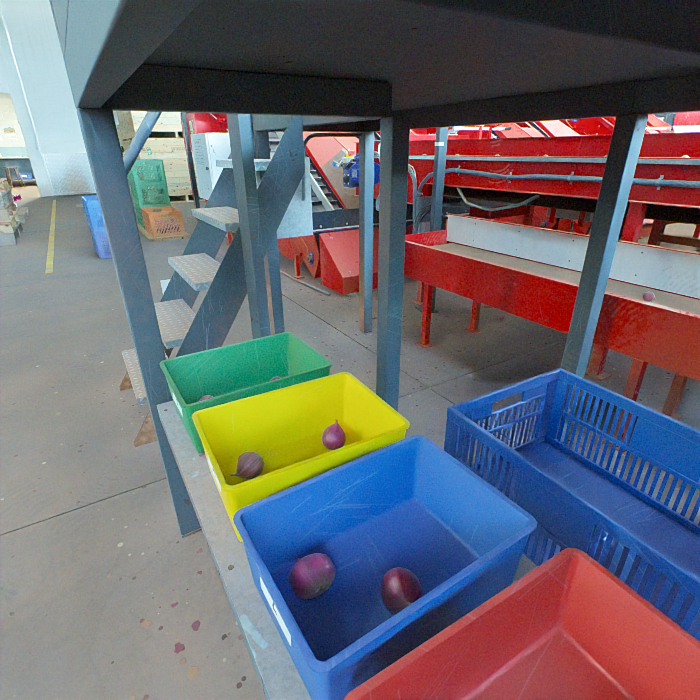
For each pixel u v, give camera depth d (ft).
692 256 5.428
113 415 6.215
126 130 31.576
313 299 10.886
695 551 3.033
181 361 3.439
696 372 4.463
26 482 4.975
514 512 1.966
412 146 9.900
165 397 3.629
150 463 5.253
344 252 11.260
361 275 8.420
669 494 3.291
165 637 3.375
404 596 1.851
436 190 8.817
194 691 3.036
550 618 1.836
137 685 3.074
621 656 1.650
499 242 7.893
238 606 2.006
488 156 7.904
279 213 5.415
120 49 1.158
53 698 3.007
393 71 3.210
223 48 2.412
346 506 2.308
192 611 3.562
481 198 8.699
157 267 14.042
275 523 2.077
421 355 7.890
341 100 3.561
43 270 13.855
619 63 3.005
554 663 1.757
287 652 1.820
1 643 3.347
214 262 6.165
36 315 10.051
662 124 26.204
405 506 2.535
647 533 3.178
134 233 3.074
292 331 8.995
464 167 8.527
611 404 3.540
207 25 1.962
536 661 1.765
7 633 3.416
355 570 2.154
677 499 3.248
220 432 2.817
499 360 7.670
